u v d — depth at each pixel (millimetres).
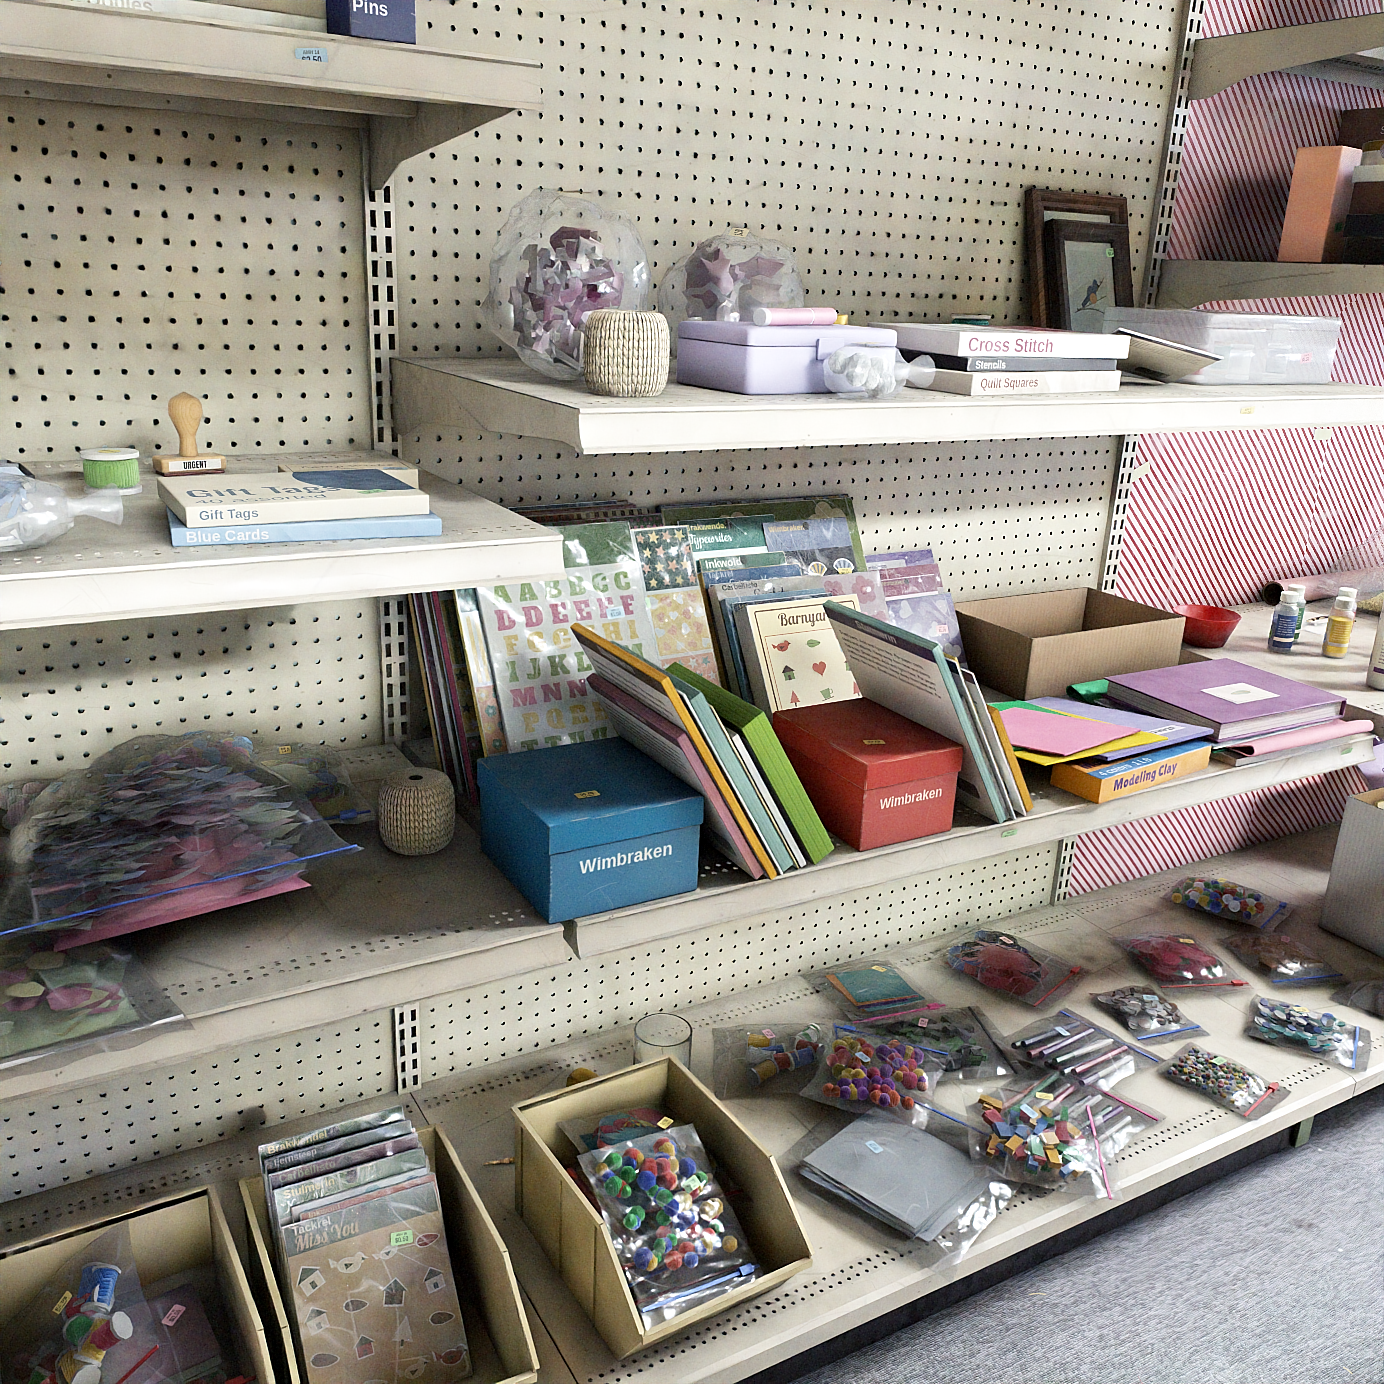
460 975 1097
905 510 1859
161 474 1212
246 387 1350
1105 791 1461
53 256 1225
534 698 1353
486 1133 1637
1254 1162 1902
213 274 1301
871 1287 1417
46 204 1210
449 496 1176
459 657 1381
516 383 1183
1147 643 1894
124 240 1251
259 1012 1014
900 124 1659
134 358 1287
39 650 1324
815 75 1576
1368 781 2537
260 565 919
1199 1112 1744
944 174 1717
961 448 1878
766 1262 1433
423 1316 1275
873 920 2087
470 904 1170
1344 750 1708
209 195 1277
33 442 1264
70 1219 1462
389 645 1556
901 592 1833
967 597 1975
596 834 1133
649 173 1505
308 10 919
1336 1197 1836
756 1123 1680
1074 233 1799
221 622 1410
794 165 1599
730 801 1185
